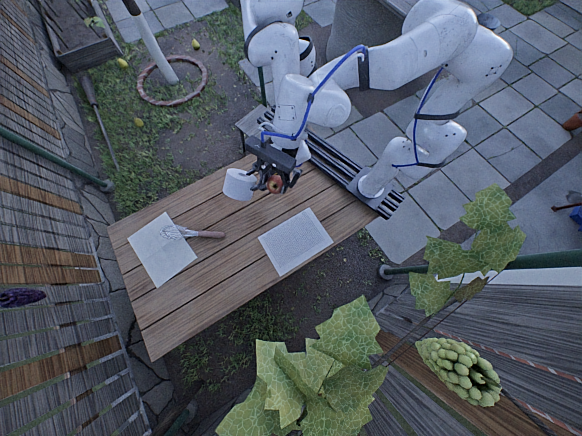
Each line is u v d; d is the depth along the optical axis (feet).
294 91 1.158
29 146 4.004
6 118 4.078
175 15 8.676
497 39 1.223
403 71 1.195
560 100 7.097
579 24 8.583
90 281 3.909
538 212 5.700
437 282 1.792
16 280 2.821
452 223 5.581
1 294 2.202
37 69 5.985
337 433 1.351
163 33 8.284
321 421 1.345
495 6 8.957
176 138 6.530
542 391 1.304
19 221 3.278
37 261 3.213
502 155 6.320
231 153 6.340
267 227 3.008
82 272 3.853
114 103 7.029
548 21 8.626
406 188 5.944
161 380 4.175
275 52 1.626
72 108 6.670
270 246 2.914
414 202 5.786
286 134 1.363
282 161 1.367
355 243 5.408
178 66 7.632
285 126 1.333
